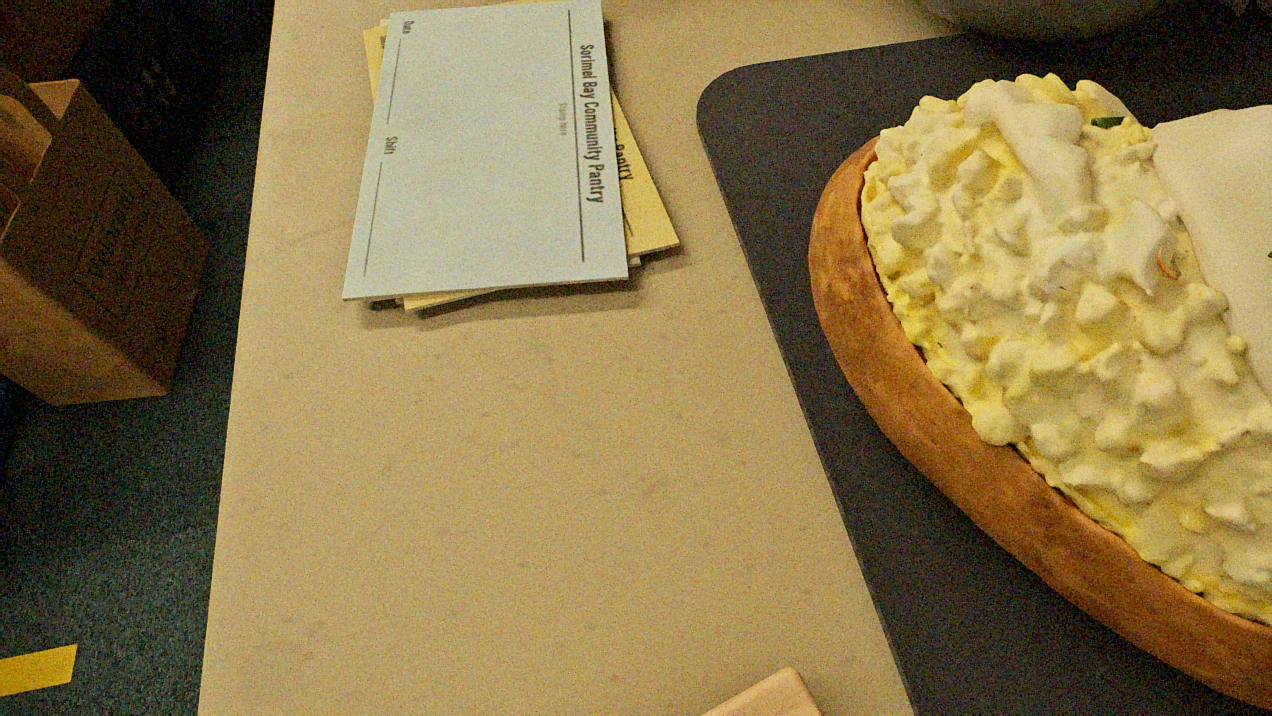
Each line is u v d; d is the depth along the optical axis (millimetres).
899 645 139
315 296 192
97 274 936
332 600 149
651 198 202
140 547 943
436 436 169
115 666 865
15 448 1023
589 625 146
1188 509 103
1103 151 112
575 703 138
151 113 1337
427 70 232
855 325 140
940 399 126
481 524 158
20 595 912
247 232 1235
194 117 1358
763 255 192
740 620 146
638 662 142
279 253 200
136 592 912
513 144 213
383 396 175
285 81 241
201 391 1068
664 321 185
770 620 146
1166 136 106
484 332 185
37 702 845
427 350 182
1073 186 104
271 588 151
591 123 217
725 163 211
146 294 1034
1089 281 104
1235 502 97
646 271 194
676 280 192
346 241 202
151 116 1230
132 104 1311
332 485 163
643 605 148
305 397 175
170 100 1291
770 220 198
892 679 139
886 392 137
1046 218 109
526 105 222
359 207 200
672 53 244
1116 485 107
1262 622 103
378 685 141
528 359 180
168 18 1290
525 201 200
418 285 185
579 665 142
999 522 126
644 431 169
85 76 1079
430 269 188
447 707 138
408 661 143
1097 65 232
